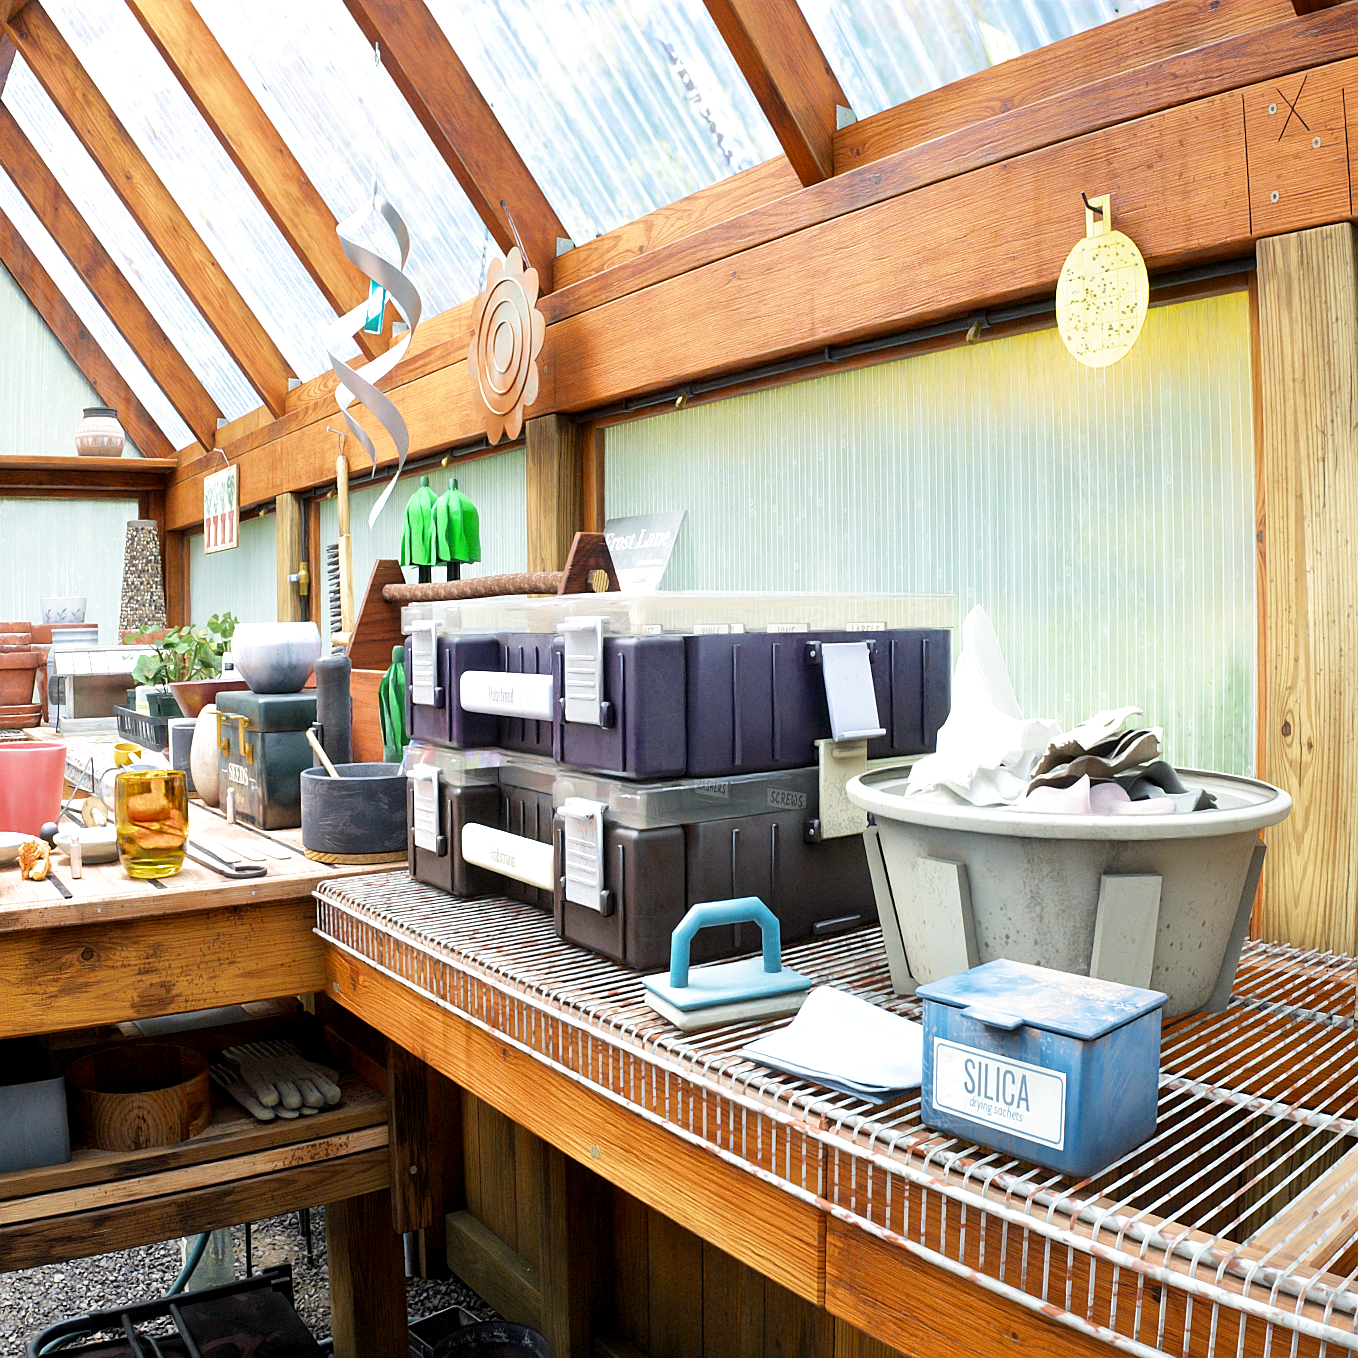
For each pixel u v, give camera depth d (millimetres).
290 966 1254
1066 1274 525
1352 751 884
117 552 3714
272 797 1524
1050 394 1195
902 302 1261
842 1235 644
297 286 2547
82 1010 1121
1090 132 1066
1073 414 1173
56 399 3582
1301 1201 521
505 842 1078
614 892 930
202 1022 1665
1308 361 905
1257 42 920
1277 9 914
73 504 3624
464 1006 995
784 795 1061
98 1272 2213
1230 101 946
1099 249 1043
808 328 1377
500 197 1784
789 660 982
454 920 1090
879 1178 621
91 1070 1349
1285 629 931
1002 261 1154
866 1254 629
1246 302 1015
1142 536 1114
